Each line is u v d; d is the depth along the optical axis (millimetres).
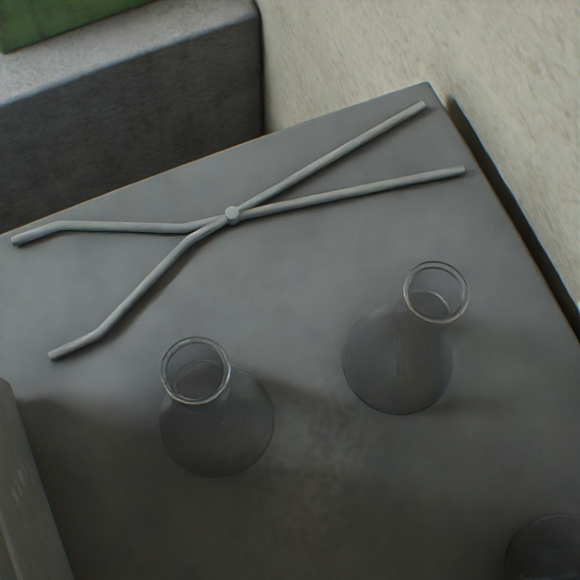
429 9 627
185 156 1469
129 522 509
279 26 1104
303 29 997
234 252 582
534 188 579
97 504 514
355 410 538
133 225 580
